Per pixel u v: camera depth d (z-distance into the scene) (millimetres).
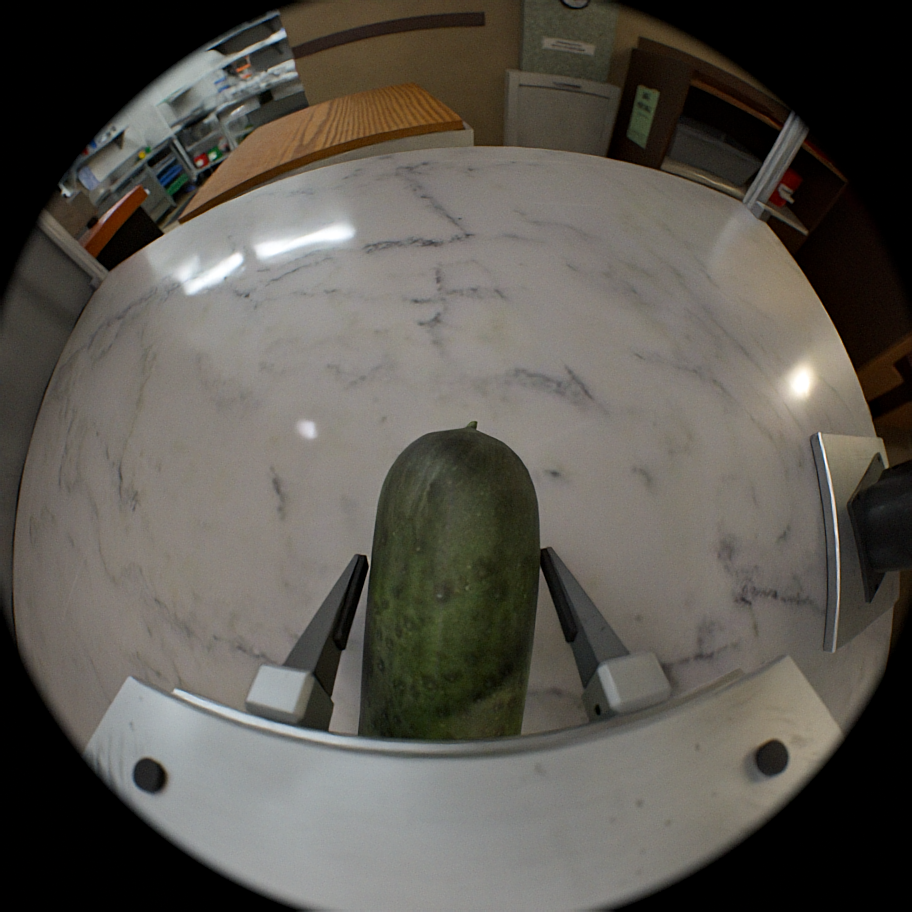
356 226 184
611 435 128
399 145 395
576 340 143
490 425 132
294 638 110
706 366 135
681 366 136
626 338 142
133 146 1310
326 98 698
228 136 1711
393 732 59
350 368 146
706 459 121
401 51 532
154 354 169
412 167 213
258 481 132
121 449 146
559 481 124
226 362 156
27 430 171
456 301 154
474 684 62
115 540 127
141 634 109
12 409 141
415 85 548
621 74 526
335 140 371
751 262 164
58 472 150
